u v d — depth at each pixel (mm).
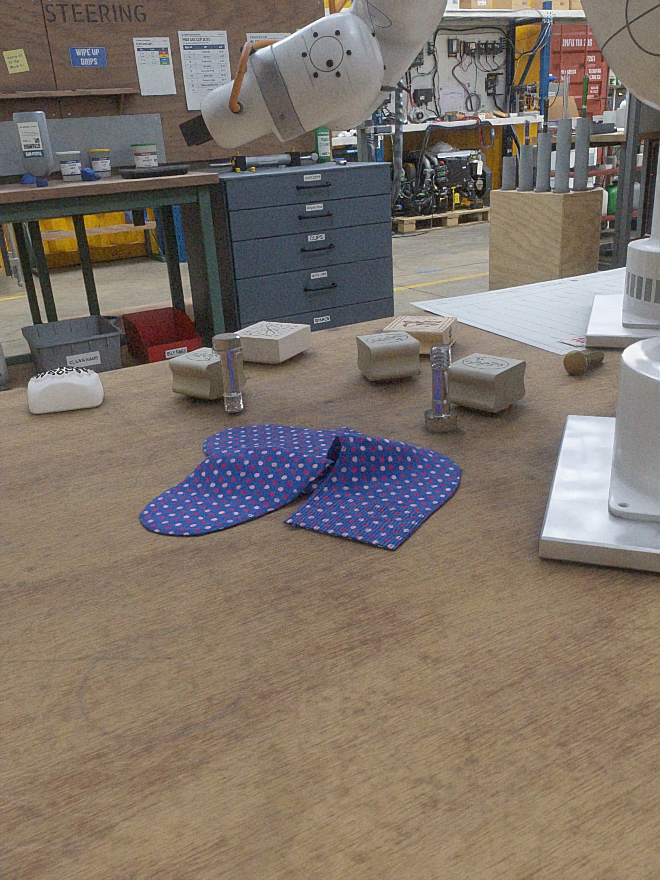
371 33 650
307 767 293
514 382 630
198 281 3347
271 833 267
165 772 295
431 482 513
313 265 3108
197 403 702
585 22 8740
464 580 406
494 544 438
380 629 371
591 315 850
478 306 989
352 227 3140
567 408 632
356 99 664
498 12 7541
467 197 8090
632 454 440
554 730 303
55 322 3096
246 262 2968
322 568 425
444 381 587
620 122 4082
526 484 506
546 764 288
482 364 633
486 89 8430
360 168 3077
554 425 599
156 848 264
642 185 5127
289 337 797
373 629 371
